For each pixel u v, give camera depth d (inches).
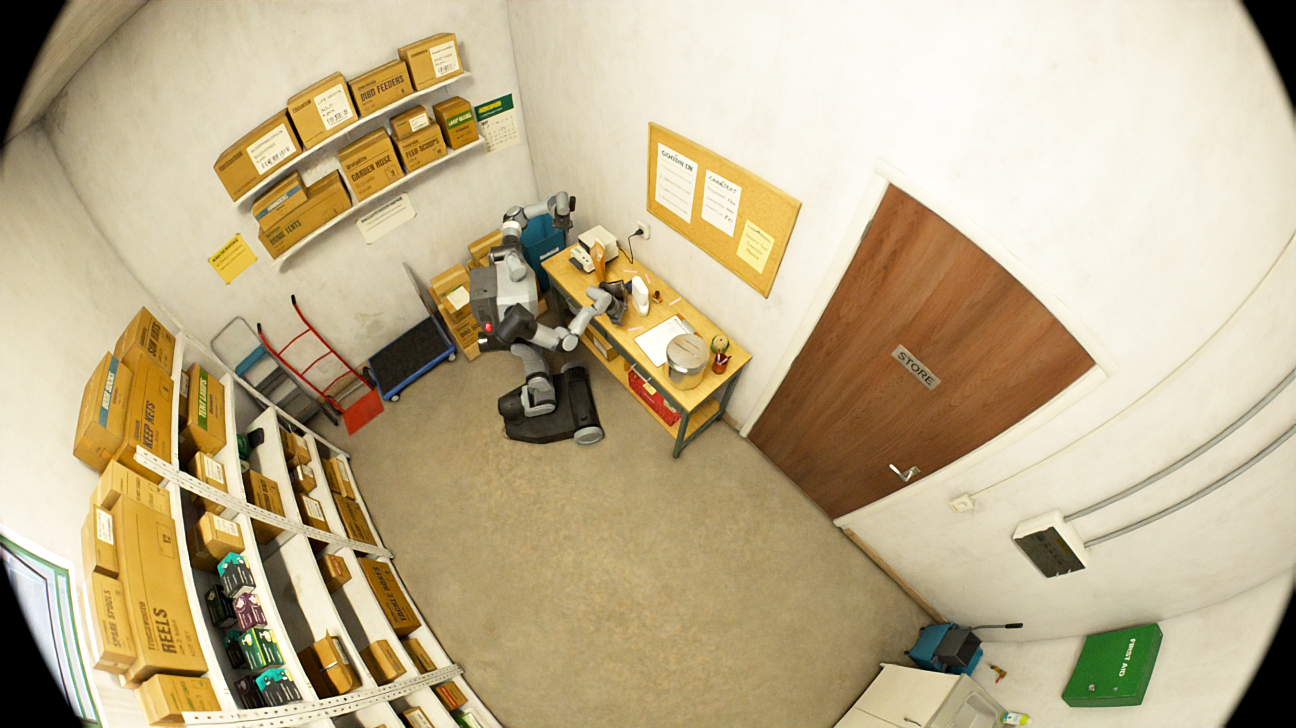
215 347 63.62
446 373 115.88
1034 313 31.15
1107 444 26.14
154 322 31.23
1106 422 25.67
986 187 29.45
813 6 31.09
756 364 84.00
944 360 45.63
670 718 65.91
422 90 65.36
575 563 87.64
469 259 121.70
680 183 68.06
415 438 103.13
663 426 101.42
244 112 41.85
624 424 109.18
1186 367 13.73
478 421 107.58
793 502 97.37
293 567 47.83
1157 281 15.59
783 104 43.54
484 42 74.73
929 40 24.58
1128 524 23.50
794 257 58.78
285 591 44.58
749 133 50.78
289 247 64.19
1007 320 34.75
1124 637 19.09
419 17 58.49
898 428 59.50
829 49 33.74
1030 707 30.12
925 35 24.52
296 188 57.99
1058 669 31.50
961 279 37.89
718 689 70.26
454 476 97.93
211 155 40.43
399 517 89.59
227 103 36.97
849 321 56.98
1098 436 27.28
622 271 94.98
